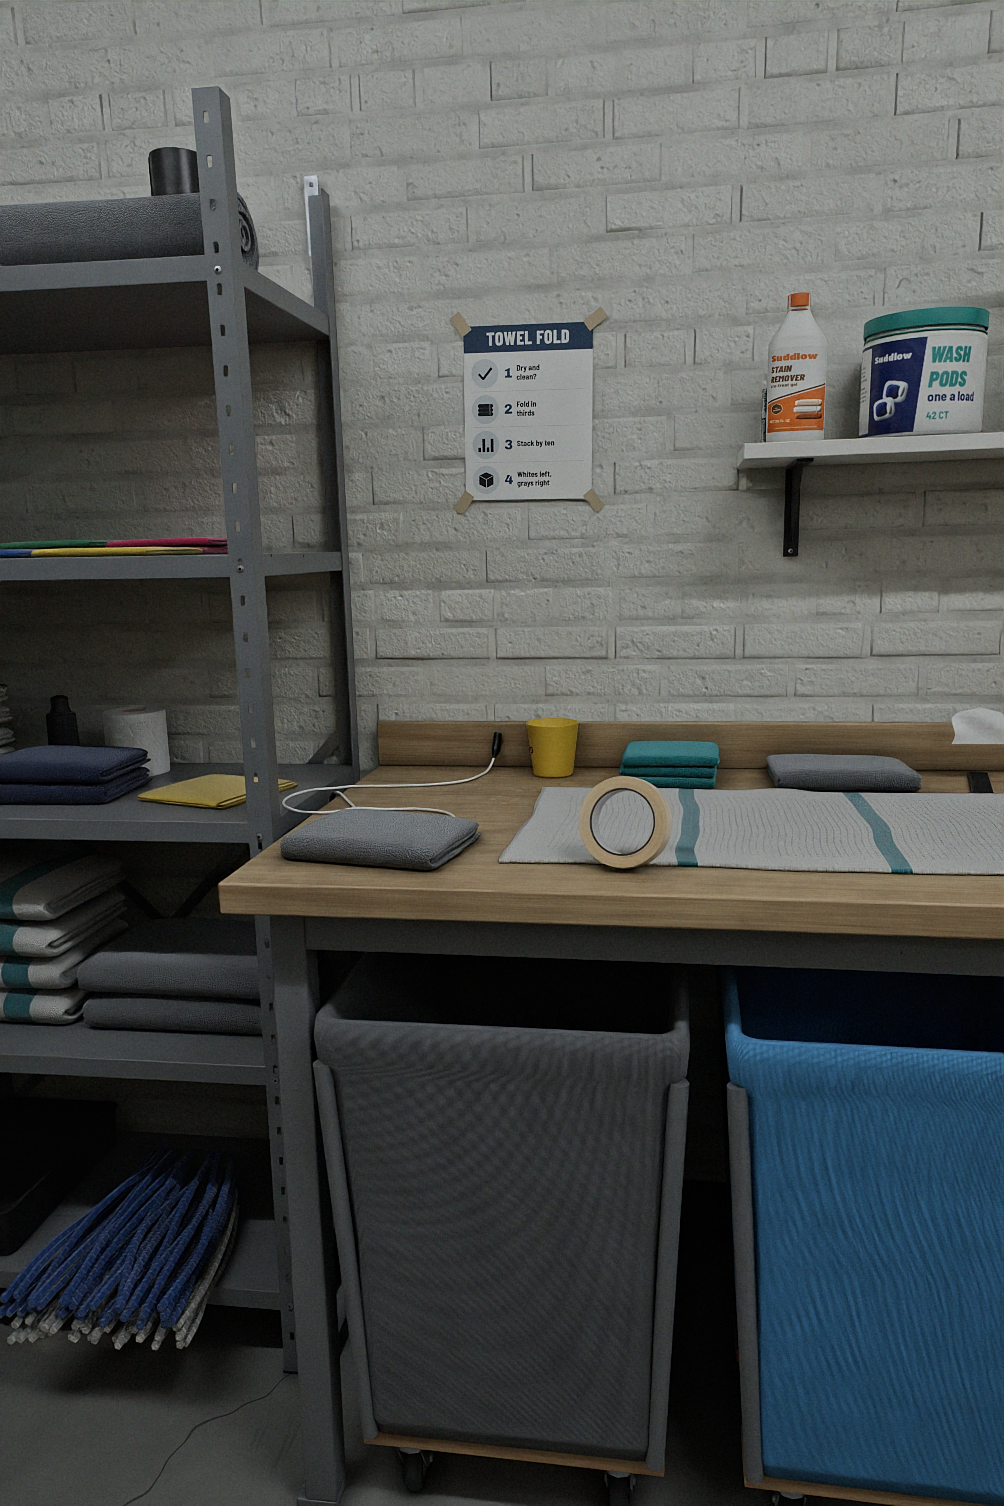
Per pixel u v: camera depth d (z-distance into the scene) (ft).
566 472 6.063
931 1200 4.152
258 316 5.434
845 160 5.565
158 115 6.038
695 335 5.834
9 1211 5.977
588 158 5.738
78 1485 5.130
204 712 6.689
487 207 5.877
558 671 6.298
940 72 5.421
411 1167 4.478
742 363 5.834
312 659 6.533
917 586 5.901
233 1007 5.745
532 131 5.757
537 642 6.282
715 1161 6.766
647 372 5.917
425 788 5.831
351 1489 5.056
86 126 6.116
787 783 5.499
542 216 5.840
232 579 4.955
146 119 6.053
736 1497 4.972
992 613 5.886
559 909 4.054
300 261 6.088
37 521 6.630
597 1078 4.214
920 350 5.080
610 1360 4.545
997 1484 4.382
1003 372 5.650
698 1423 5.378
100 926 6.245
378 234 5.979
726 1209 6.790
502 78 5.728
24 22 6.061
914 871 4.153
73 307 5.183
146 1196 6.026
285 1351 5.736
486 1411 4.691
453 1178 4.460
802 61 5.502
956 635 5.918
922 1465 4.417
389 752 6.447
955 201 5.522
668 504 6.028
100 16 5.987
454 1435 4.766
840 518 5.894
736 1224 4.278
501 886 4.120
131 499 6.498
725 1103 6.100
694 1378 5.659
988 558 5.831
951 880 4.077
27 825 5.375
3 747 6.159
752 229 5.698
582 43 5.654
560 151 5.766
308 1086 4.553
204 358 6.268
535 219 5.848
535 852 4.505
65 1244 5.743
